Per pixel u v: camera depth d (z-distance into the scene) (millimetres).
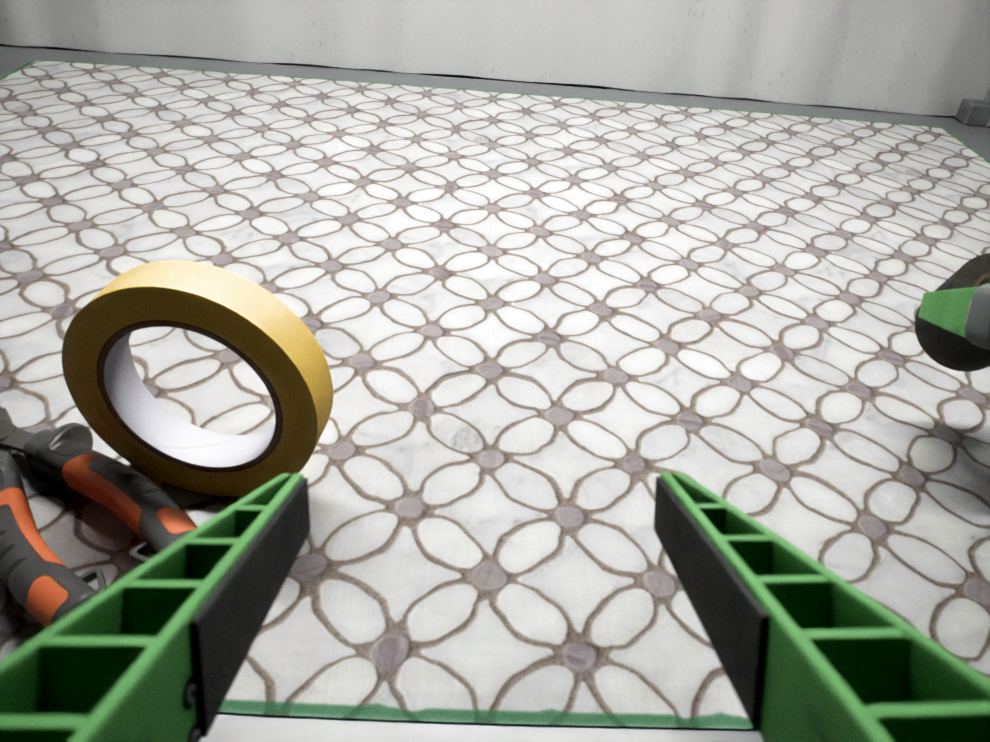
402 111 847
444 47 960
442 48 961
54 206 600
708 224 668
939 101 1003
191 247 563
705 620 123
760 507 392
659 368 485
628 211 677
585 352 493
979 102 985
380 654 308
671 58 967
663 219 669
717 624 116
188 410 417
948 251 665
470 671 305
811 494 403
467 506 377
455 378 460
